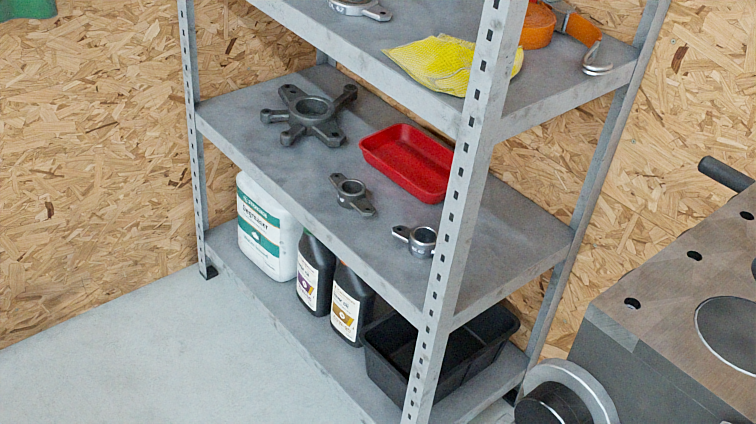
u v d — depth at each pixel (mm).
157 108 1594
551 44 1122
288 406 1621
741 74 1038
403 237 1280
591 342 506
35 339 1698
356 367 1549
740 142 1075
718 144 1103
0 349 1665
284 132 1483
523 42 1087
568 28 1144
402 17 1147
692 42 1076
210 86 1658
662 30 1105
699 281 521
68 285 1696
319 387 1669
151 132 1618
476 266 1272
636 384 488
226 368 1686
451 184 996
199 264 1893
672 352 465
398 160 1495
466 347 1617
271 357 1723
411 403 1301
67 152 1504
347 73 1767
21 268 1584
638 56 1118
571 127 1305
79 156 1528
